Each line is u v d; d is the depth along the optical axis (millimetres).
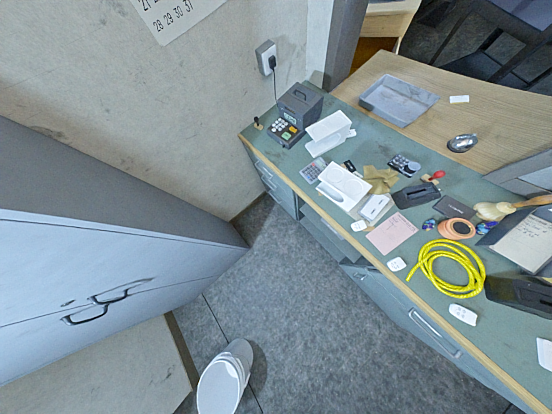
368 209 696
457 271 600
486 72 1715
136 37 516
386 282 706
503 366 519
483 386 1171
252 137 962
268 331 1434
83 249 463
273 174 962
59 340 691
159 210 723
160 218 681
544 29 1198
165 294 1043
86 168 557
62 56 471
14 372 666
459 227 599
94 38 479
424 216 673
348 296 1424
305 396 1268
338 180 654
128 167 736
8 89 465
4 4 407
